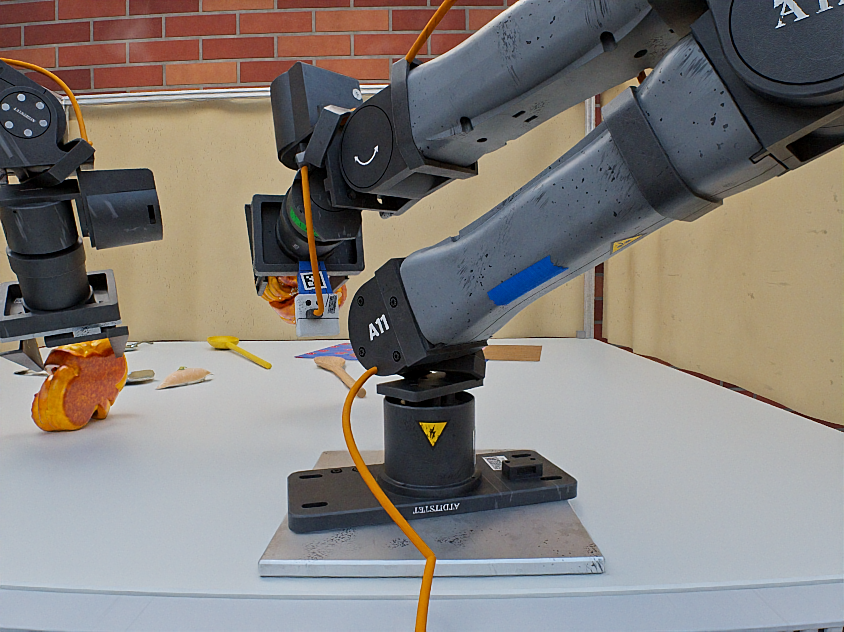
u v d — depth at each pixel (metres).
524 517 0.321
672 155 0.211
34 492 0.379
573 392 0.708
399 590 0.262
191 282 1.330
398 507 0.317
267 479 0.411
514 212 0.269
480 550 0.282
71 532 0.319
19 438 0.511
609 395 0.687
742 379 0.715
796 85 0.168
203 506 0.361
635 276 1.061
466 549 0.283
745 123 0.190
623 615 0.242
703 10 0.209
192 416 0.601
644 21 0.221
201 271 1.320
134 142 1.306
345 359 1.007
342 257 0.513
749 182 0.223
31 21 1.442
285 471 0.428
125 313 1.337
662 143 0.214
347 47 1.457
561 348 1.136
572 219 0.247
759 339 0.664
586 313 1.304
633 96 0.219
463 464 0.337
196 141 1.302
